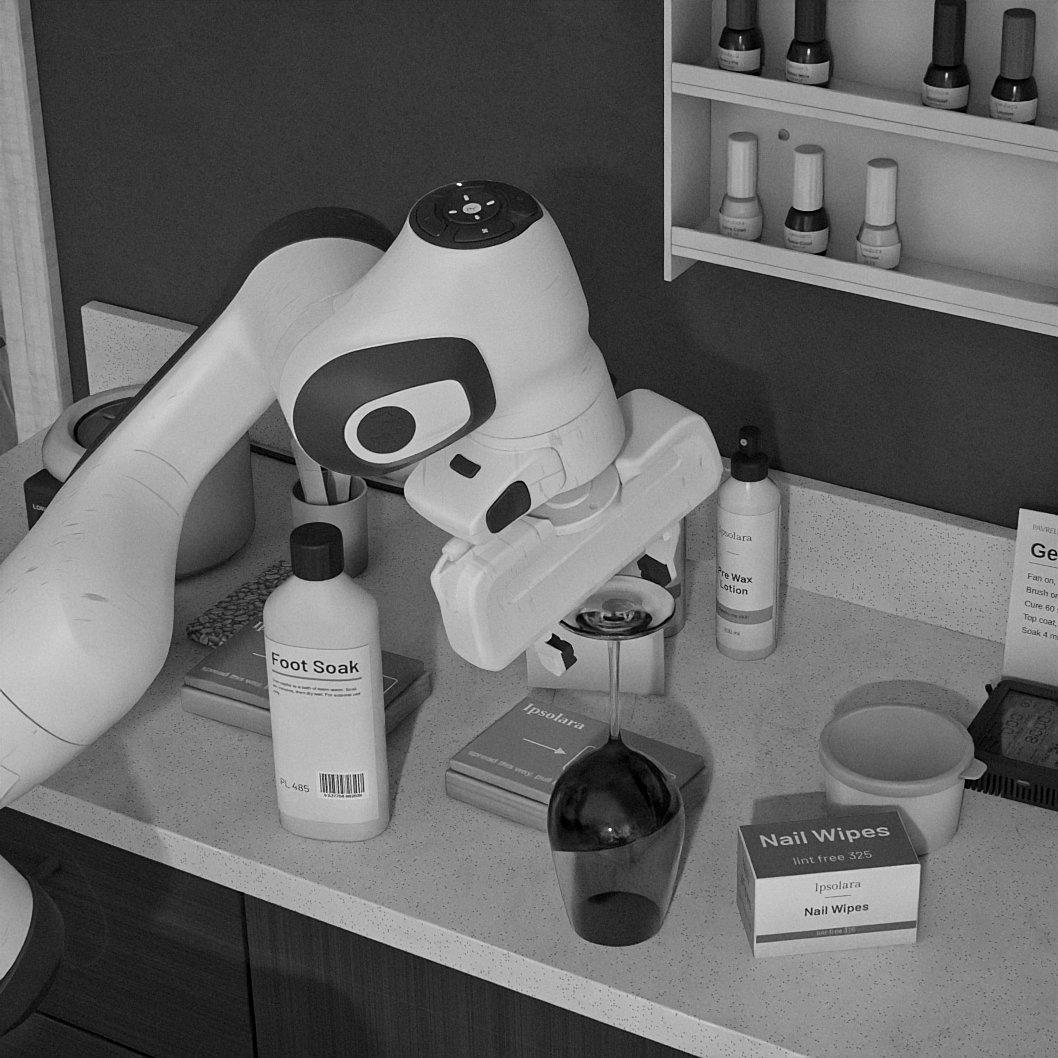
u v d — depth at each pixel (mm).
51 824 2023
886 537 2126
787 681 2075
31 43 2395
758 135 2052
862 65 1983
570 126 2145
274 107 2290
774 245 2053
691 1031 1745
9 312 2537
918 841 1871
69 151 2430
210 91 2318
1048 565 2006
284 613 1833
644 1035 1768
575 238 2187
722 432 2193
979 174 1971
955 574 2107
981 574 2095
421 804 1948
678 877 1866
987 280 1990
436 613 2173
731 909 1834
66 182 2448
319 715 1861
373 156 2258
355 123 2253
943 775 1851
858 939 1789
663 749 1939
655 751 1937
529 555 1637
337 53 2232
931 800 1856
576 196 2170
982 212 1982
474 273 1509
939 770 1859
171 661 2121
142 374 2467
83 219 2456
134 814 1946
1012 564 2077
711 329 2157
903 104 1910
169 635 1621
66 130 2422
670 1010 1747
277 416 2404
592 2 2087
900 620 2147
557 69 2129
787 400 2148
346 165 2276
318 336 1533
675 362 2188
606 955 1795
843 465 2146
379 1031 1931
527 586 1650
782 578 2194
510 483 1582
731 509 2044
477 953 1816
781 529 2175
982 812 1923
